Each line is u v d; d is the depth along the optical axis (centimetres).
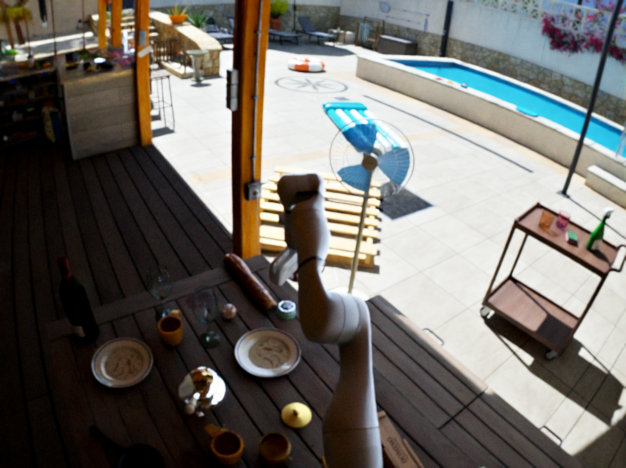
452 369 161.6
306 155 447.7
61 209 314.5
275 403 109.2
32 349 190.4
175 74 746.8
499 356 227.2
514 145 574.5
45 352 191.3
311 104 622.7
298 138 490.2
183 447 93.3
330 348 128.4
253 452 95.3
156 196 346.1
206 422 100.9
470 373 160.1
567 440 174.8
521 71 906.8
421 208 371.1
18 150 418.5
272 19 1374.5
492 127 620.3
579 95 799.0
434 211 369.1
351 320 67.2
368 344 67.6
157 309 134.0
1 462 135.2
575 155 413.9
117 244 282.9
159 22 914.1
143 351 116.0
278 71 823.6
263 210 341.8
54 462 140.6
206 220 321.2
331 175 382.2
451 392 151.5
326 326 65.0
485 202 397.0
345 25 1365.6
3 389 164.3
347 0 1319.9
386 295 266.9
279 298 146.0
